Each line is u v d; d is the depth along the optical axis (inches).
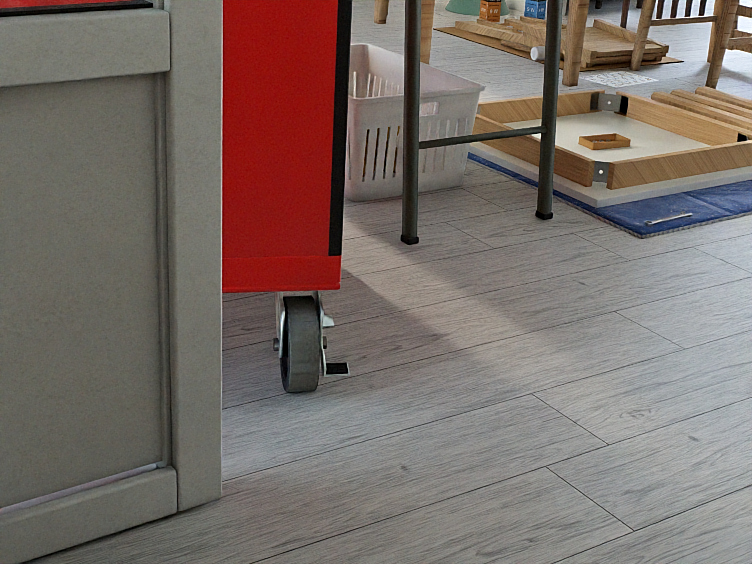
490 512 64.02
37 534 57.10
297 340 72.23
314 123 67.13
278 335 74.92
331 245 70.35
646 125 141.96
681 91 155.77
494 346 83.79
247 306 88.10
